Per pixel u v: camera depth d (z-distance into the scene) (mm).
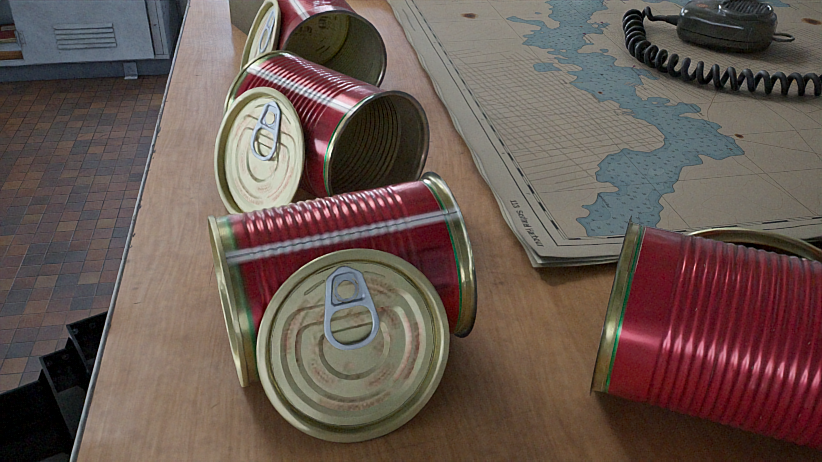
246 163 546
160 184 584
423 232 388
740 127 662
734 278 351
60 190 2564
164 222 541
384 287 378
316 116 507
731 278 350
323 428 375
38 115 3033
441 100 705
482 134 646
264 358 360
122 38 3212
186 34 853
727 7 812
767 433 360
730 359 342
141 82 3310
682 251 364
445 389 410
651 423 392
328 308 369
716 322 344
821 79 713
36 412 1721
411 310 384
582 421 392
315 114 508
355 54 739
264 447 377
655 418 395
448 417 394
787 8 935
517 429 388
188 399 402
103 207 2479
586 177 588
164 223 540
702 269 355
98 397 403
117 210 2465
